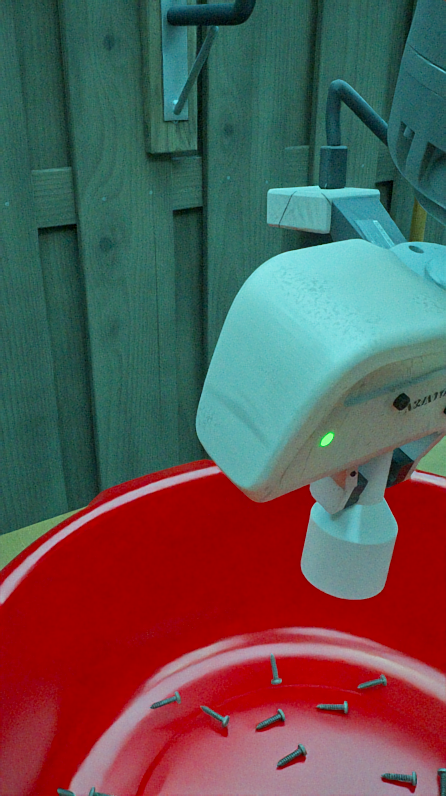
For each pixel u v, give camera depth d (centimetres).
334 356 20.3
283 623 52.7
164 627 49.5
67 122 89.8
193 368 116.5
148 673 48.9
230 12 75.8
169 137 92.4
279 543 50.9
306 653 51.8
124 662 47.6
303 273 22.2
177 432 115.2
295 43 104.4
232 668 50.6
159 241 99.9
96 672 45.5
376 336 20.4
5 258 88.3
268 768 43.5
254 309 22.1
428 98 20.7
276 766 43.6
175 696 46.7
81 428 108.4
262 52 97.9
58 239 94.9
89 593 44.1
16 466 100.4
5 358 93.3
